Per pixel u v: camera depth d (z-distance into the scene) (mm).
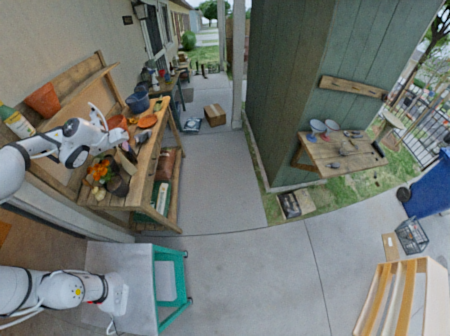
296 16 602
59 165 558
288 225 1353
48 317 505
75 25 494
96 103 894
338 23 398
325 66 579
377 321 570
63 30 424
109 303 347
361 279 893
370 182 1615
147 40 1658
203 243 1265
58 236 1093
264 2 907
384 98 652
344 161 776
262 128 1687
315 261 1105
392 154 1908
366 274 910
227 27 3074
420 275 697
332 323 691
